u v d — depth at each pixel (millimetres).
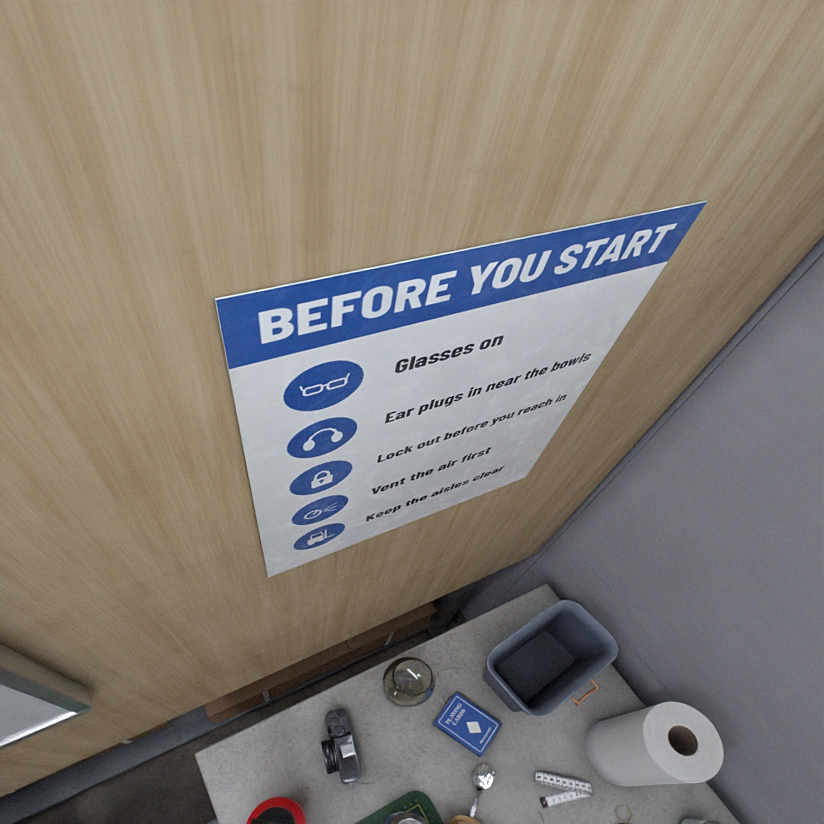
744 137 356
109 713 753
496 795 951
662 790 982
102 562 425
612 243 383
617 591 1040
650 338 548
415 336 368
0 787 807
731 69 302
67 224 212
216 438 363
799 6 288
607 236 373
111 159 201
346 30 201
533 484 776
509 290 373
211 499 422
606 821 944
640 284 447
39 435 292
